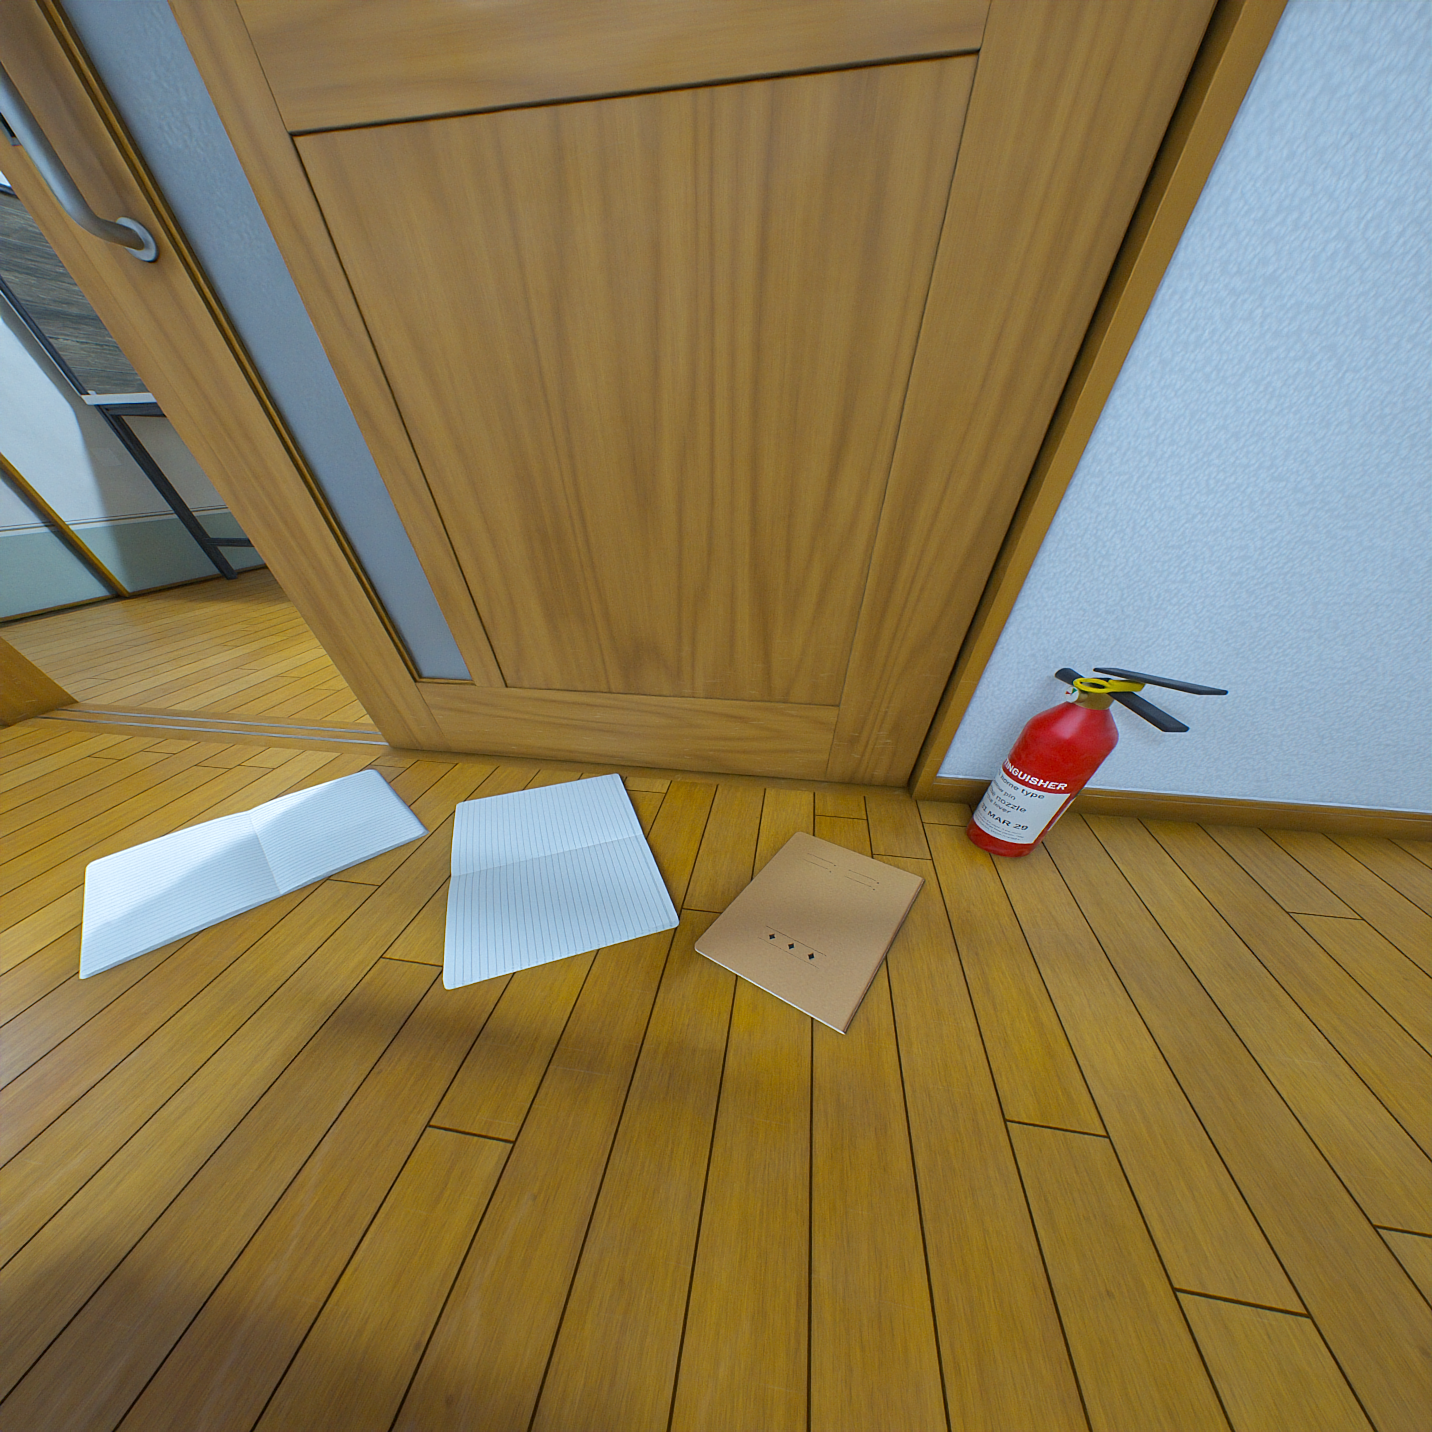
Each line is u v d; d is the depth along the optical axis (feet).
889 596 1.891
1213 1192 1.209
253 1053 1.520
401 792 2.672
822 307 1.357
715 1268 1.109
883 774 2.567
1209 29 0.998
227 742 3.156
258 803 2.606
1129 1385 0.964
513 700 2.596
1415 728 1.895
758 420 1.565
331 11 1.125
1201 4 0.961
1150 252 1.140
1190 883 2.051
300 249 1.429
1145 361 1.291
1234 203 1.092
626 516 1.841
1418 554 1.499
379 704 2.777
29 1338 1.035
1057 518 1.577
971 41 1.029
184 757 3.012
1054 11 0.989
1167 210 1.093
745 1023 1.579
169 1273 1.114
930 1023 1.571
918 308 1.330
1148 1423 0.927
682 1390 0.966
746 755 2.623
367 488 1.942
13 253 5.081
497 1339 1.025
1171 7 0.968
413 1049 1.524
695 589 2.007
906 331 1.366
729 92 1.127
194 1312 1.063
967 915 1.927
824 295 1.340
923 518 1.680
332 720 3.401
